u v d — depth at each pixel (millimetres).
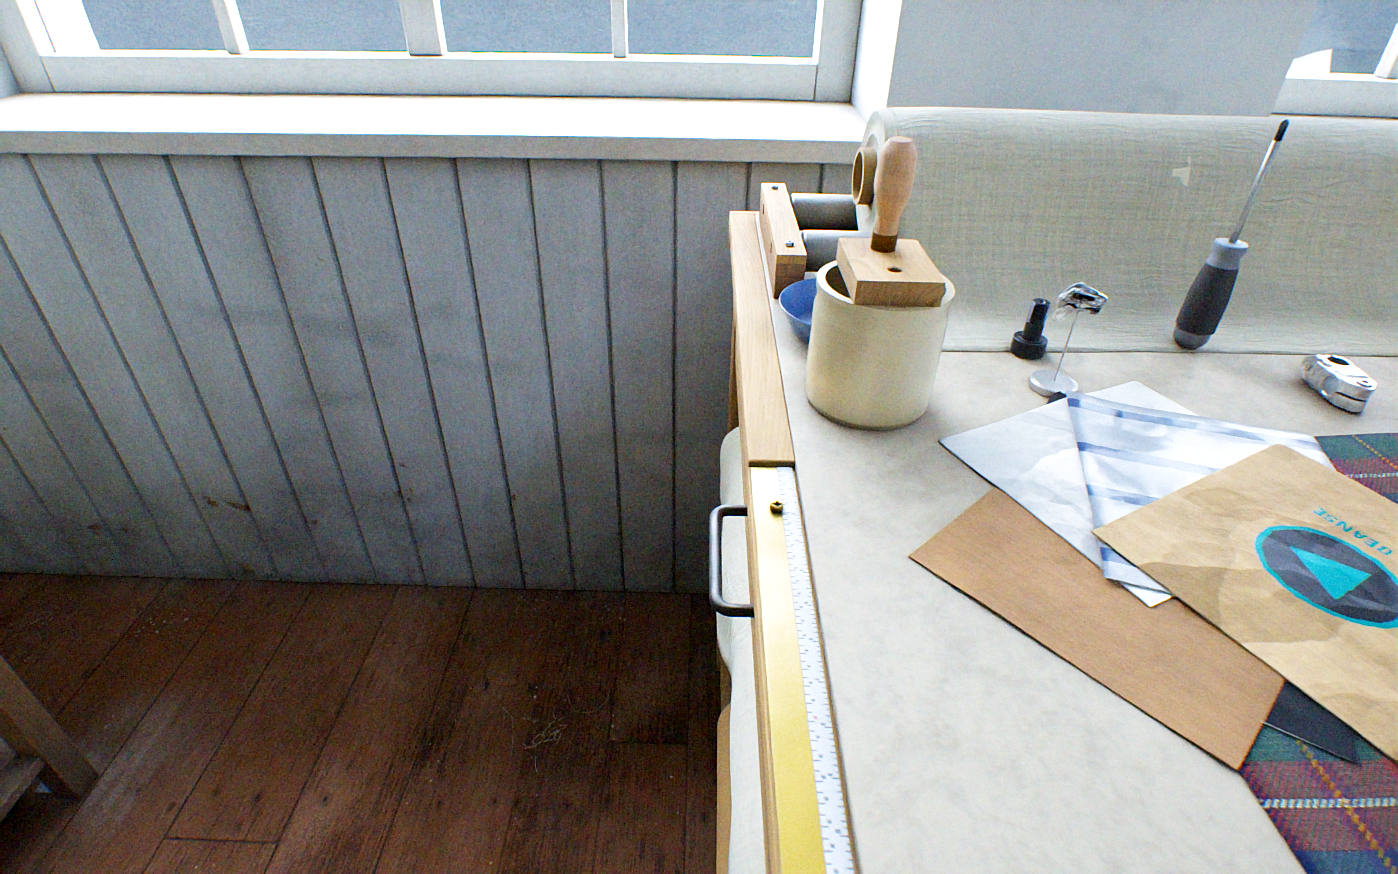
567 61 1222
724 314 1191
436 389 1281
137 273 1164
